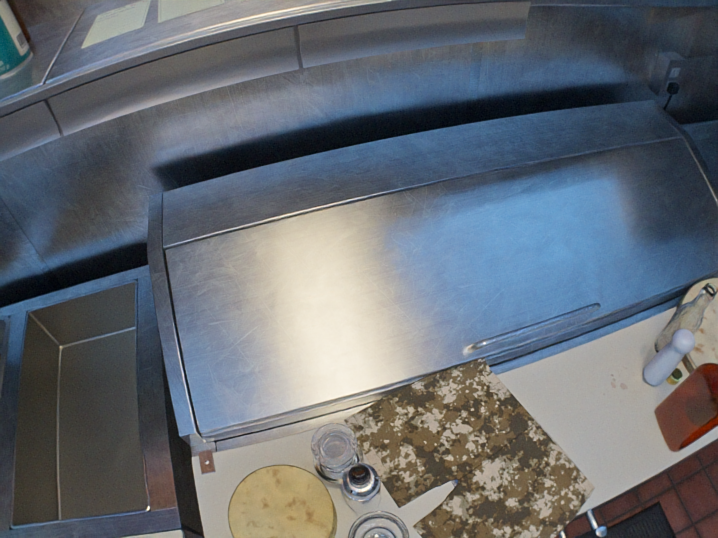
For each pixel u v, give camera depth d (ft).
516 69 3.115
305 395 2.432
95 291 3.276
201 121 2.815
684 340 2.101
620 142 3.047
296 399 2.423
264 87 2.766
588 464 2.211
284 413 2.409
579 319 2.617
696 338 2.499
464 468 2.254
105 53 1.534
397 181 2.860
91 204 3.003
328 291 2.610
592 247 2.764
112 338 3.640
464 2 1.674
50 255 3.201
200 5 1.712
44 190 2.778
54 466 2.921
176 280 2.592
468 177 2.871
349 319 2.567
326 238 2.705
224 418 2.374
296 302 2.583
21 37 1.579
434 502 2.177
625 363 2.543
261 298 2.582
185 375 2.458
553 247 2.750
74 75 1.468
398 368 2.496
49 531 2.196
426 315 2.591
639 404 2.378
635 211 2.865
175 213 2.810
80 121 1.620
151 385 2.799
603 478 2.153
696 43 3.169
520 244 2.746
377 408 2.489
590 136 3.088
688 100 3.738
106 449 3.056
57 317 3.344
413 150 3.034
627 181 2.935
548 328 2.594
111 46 1.570
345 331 2.546
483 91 3.205
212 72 1.667
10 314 3.184
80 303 3.311
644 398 2.396
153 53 1.509
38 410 2.961
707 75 3.536
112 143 2.718
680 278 2.731
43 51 1.686
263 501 2.056
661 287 2.704
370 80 2.927
